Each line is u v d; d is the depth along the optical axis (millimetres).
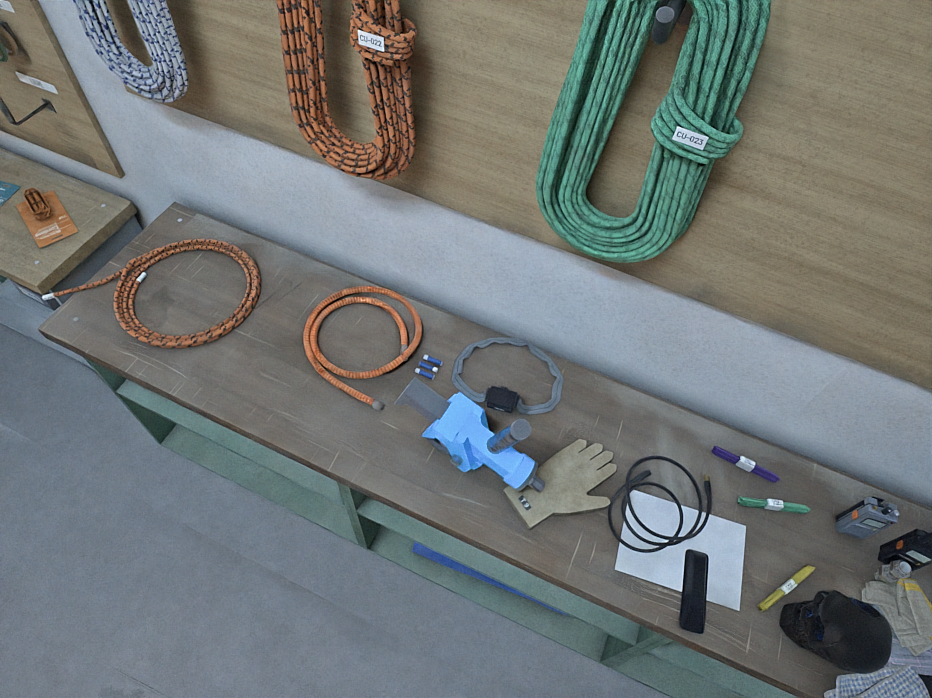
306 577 1765
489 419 1268
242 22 1019
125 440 1963
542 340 1386
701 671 1297
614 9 662
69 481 1872
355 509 1437
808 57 700
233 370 1292
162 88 1111
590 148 832
